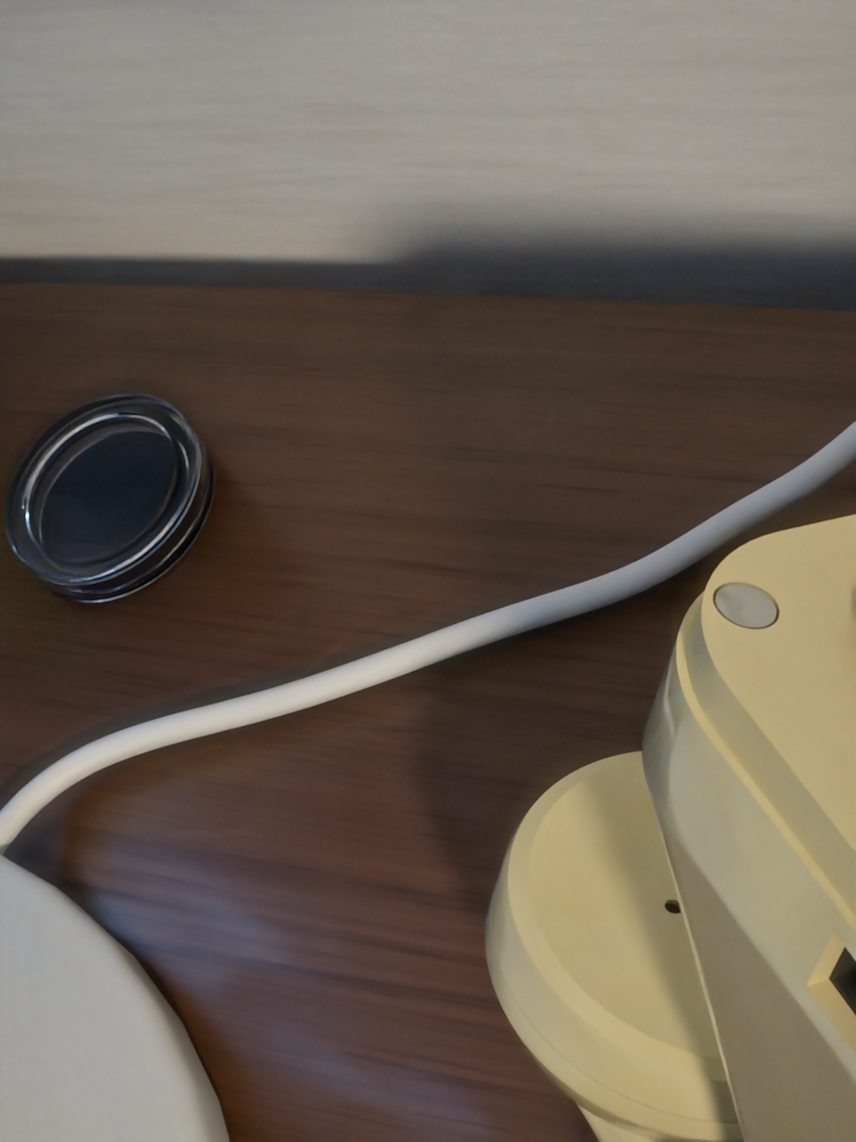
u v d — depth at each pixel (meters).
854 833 0.176
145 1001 0.335
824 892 0.177
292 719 0.369
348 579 0.380
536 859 0.278
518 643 0.360
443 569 0.373
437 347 0.399
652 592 0.356
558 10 0.363
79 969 0.339
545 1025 0.267
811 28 0.347
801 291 0.415
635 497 0.367
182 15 0.395
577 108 0.386
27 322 0.444
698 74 0.367
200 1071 0.334
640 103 0.379
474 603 0.368
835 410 0.361
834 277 0.407
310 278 0.466
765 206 0.394
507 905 0.274
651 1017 0.262
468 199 0.422
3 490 0.421
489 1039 0.326
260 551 0.390
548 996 0.265
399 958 0.338
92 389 0.426
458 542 0.375
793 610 0.196
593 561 0.363
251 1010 0.343
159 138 0.435
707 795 0.191
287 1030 0.339
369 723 0.363
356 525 0.385
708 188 0.395
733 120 0.375
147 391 0.421
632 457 0.371
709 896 0.195
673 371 0.377
